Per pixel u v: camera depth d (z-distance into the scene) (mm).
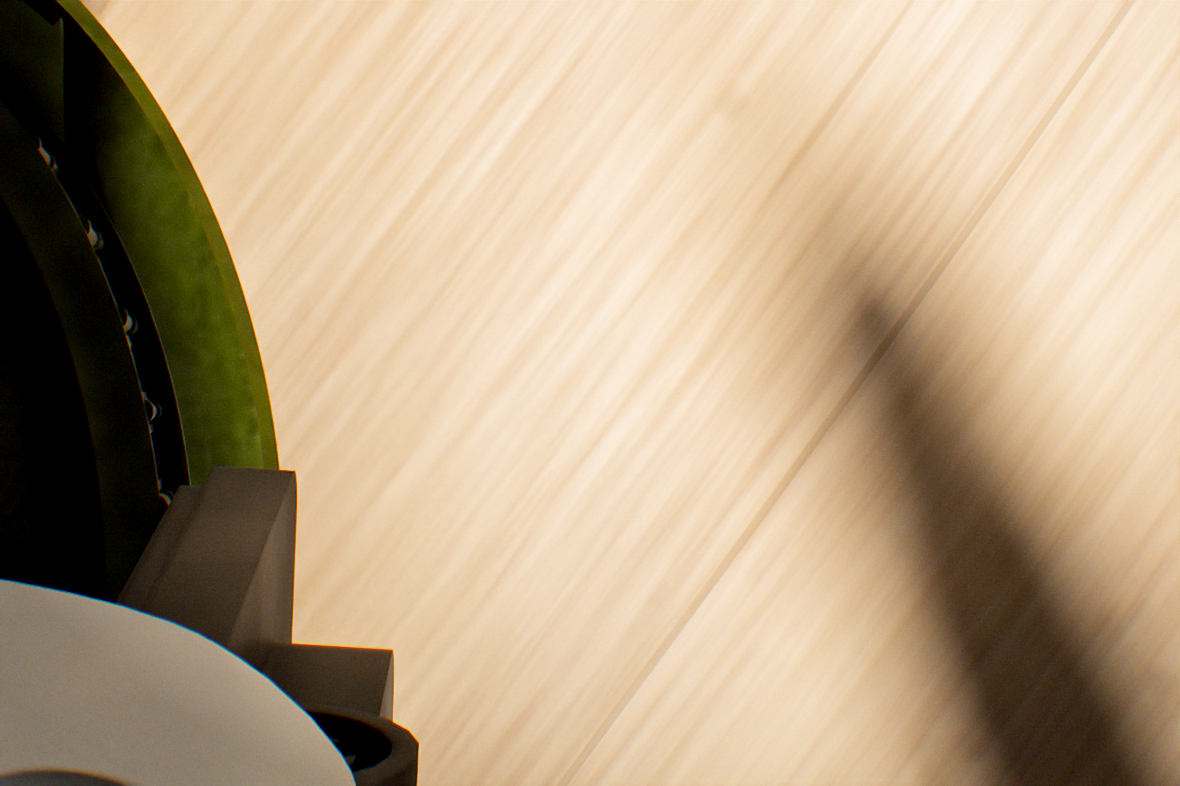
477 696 244
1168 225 252
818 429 249
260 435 205
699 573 246
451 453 249
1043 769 241
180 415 205
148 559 153
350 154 256
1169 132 254
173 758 88
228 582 146
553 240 253
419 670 245
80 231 170
